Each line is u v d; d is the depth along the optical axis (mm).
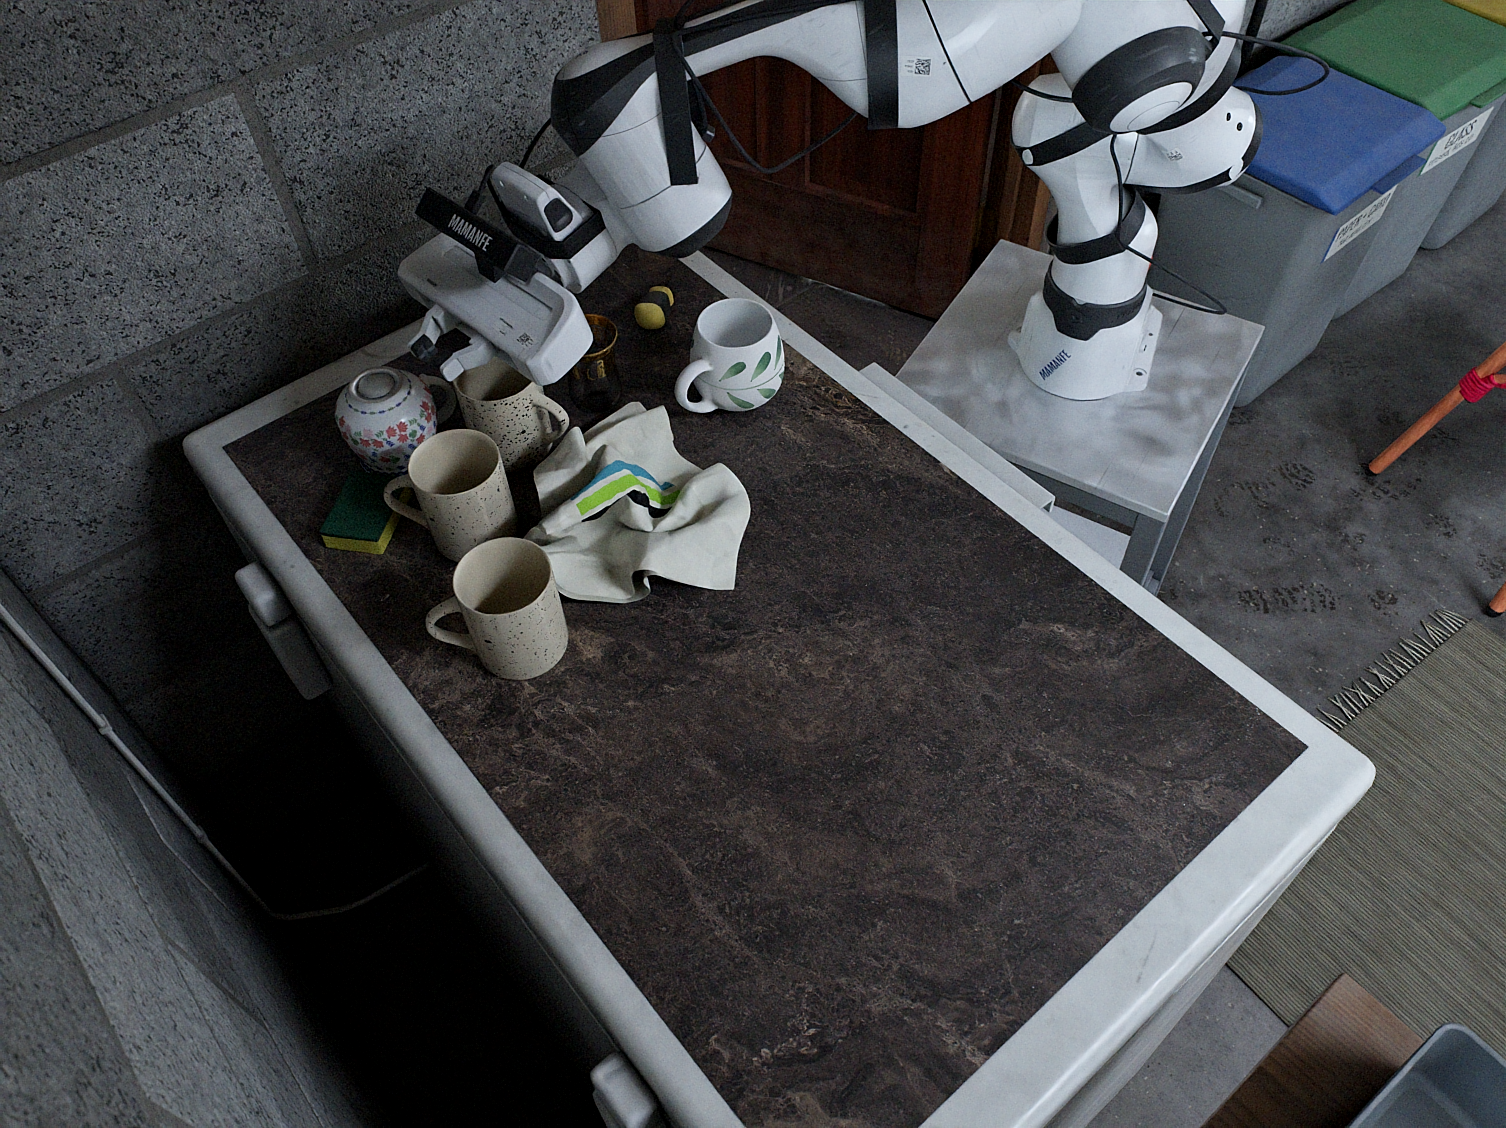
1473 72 2190
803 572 1098
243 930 1273
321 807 1897
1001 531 1123
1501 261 2675
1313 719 994
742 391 1178
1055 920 889
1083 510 2249
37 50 1003
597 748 988
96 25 1021
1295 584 2130
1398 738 1927
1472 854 1802
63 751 946
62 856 715
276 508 1161
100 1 1012
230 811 1756
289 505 1163
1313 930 1736
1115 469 1427
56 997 534
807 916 895
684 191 995
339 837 1867
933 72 912
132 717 1521
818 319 2606
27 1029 474
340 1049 1422
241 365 1315
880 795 956
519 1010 1695
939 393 1514
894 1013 850
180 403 1293
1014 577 1089
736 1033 843
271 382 1354
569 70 956
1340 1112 776
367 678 1039
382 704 1023
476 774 976
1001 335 1579
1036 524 1128
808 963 873
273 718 1695
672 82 944
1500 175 2652
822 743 986
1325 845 1817
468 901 1477
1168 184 1275
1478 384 2051
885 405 1232
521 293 1043
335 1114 1071
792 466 1180
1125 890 902
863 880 912
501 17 1266
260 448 1212
